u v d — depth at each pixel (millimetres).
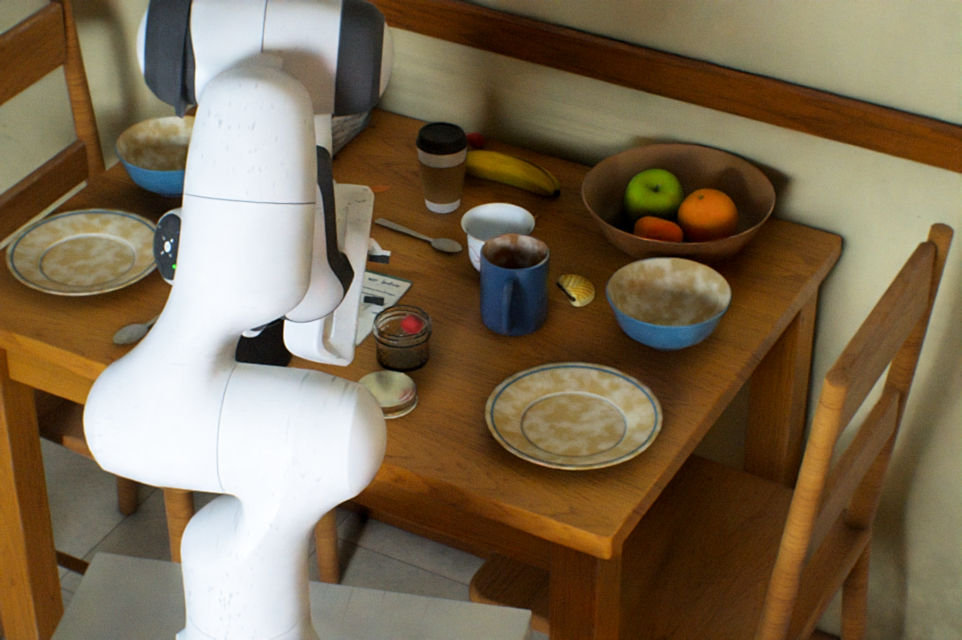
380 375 2533
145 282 2720
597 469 2418
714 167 2841
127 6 3226
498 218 2732
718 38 2763
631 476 2408
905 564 3037
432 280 2726
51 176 3074
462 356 2593
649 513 2804
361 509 3504
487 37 2916
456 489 2393
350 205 2445
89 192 2896
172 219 2271
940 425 2892
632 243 2685
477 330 2637
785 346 2845
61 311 2667
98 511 3520
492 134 3014
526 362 2583
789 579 2439
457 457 2434
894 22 2632
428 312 2668
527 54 2899
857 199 2781
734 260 2765
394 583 3381
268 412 1813
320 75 1872
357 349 2604
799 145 2783
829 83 2717
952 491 2936
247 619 1917
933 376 2859
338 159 2968
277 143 1797
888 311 2406
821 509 2457
